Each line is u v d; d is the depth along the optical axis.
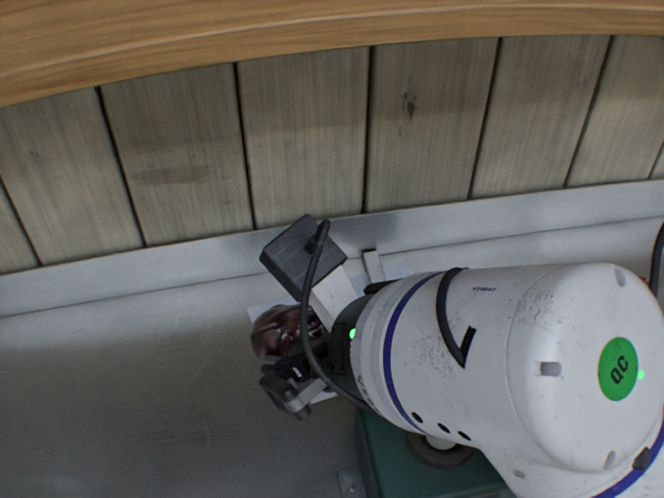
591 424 0.317
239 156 0.646
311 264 0.457
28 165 0.594
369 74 0.608
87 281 0.735
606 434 0.322
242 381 0.719
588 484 0.349
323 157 0.671
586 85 0.648
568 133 0.702
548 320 0.308
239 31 0.308
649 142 0.734
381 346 0.413
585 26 0.339
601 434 0.321
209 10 0.314
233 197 0.690
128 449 0.677
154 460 0.672
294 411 0.513
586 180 0.771
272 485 0.663
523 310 0.322
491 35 0.336
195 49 0.311
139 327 0.749
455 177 0.729
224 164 0.651
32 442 0.677
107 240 0.701
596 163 0.750
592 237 0.825
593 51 0.612
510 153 0.713
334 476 0.669
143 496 0.653
